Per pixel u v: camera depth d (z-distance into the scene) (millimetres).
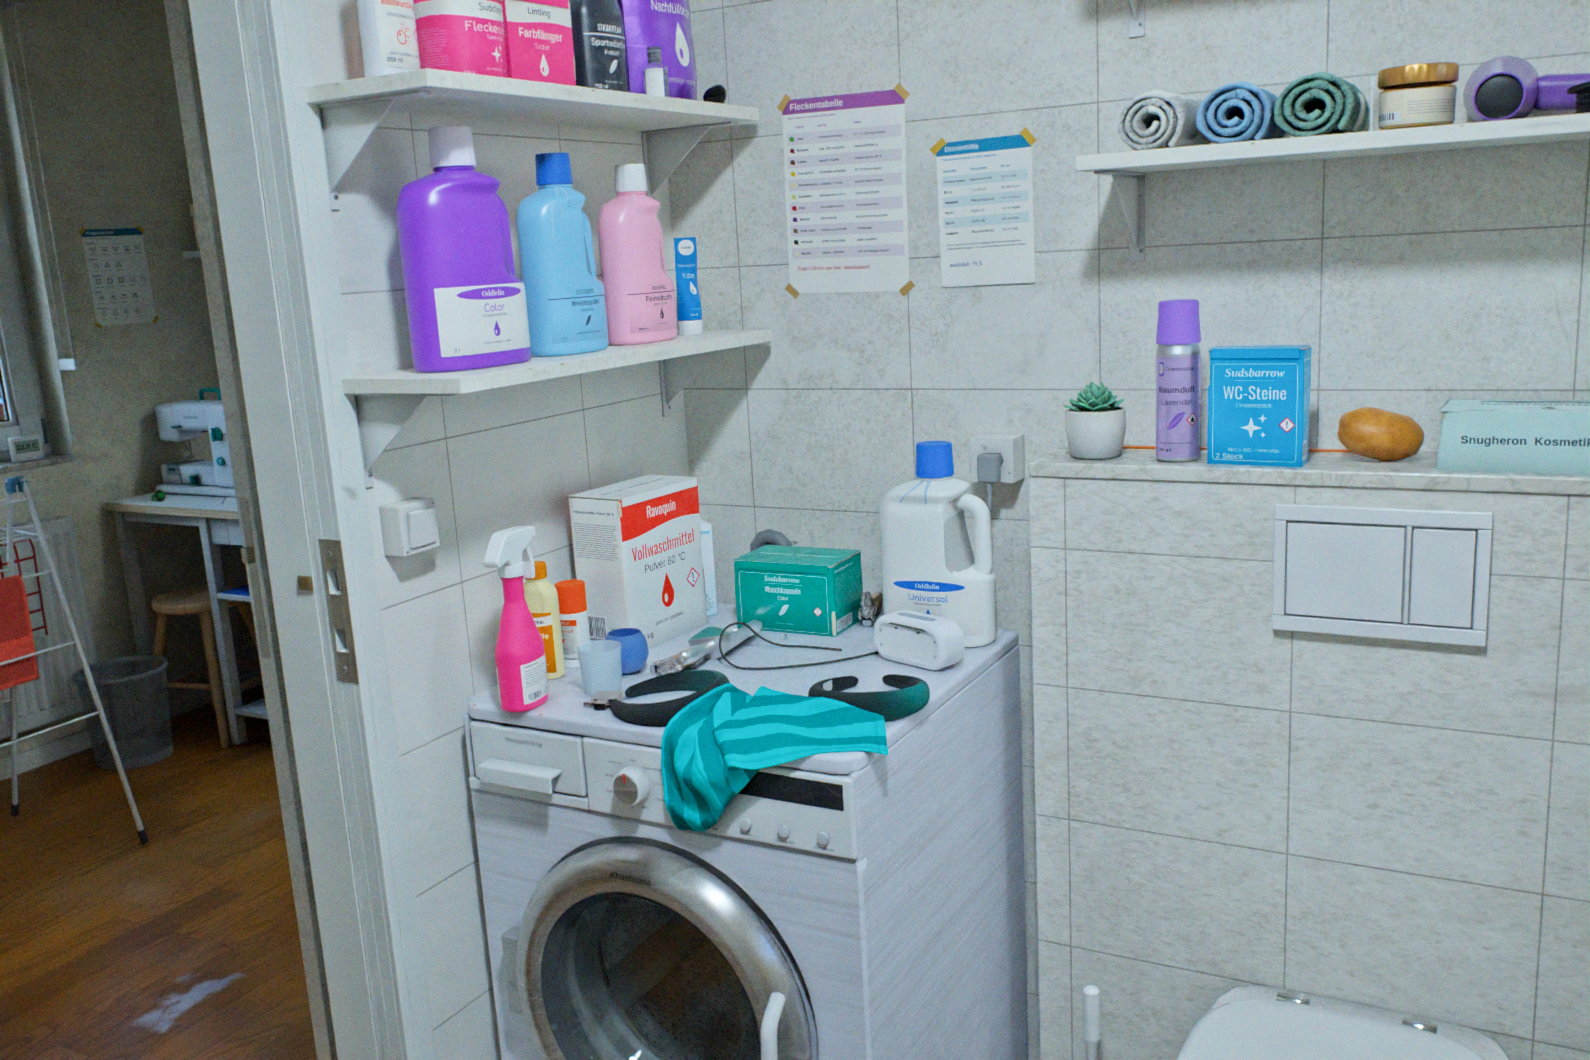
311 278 1603
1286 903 1823
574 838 1788
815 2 2055
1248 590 1759
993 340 2033
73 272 4167
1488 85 1493
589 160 2062
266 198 1590
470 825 1910
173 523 4159
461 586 1868
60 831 3642
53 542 4055
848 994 1626
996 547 2101
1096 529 1840
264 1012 2690
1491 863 1686
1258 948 1856
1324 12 1728
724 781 1606
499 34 1668
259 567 1877
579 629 1948
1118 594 1845
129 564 4296
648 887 1683
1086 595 1867
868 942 1608
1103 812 1924
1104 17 1858
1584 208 1638
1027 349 2010
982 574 1933
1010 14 1918
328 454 1643
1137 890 1924
